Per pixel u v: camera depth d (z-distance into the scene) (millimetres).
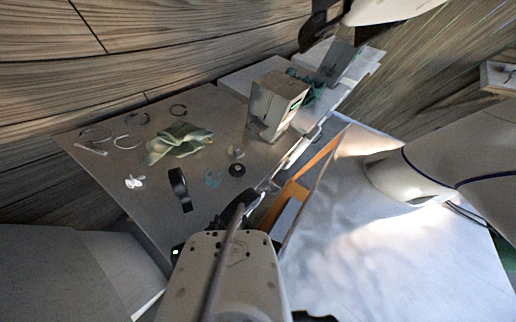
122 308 529
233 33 775
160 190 422
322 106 786
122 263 735
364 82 1775
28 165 535
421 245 402
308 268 335
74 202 730
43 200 638
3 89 414
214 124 603
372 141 617
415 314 327
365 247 377
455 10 1272
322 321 125
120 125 537
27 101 445
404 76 1577
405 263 373
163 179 441
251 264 139
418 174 406
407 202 457
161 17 524
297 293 310
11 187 549
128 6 462
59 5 394
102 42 465
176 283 123
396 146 617
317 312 301
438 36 1358
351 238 384
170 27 557
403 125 1827
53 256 495
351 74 1100
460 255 404
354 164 531
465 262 397
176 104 635
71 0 401
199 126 586
